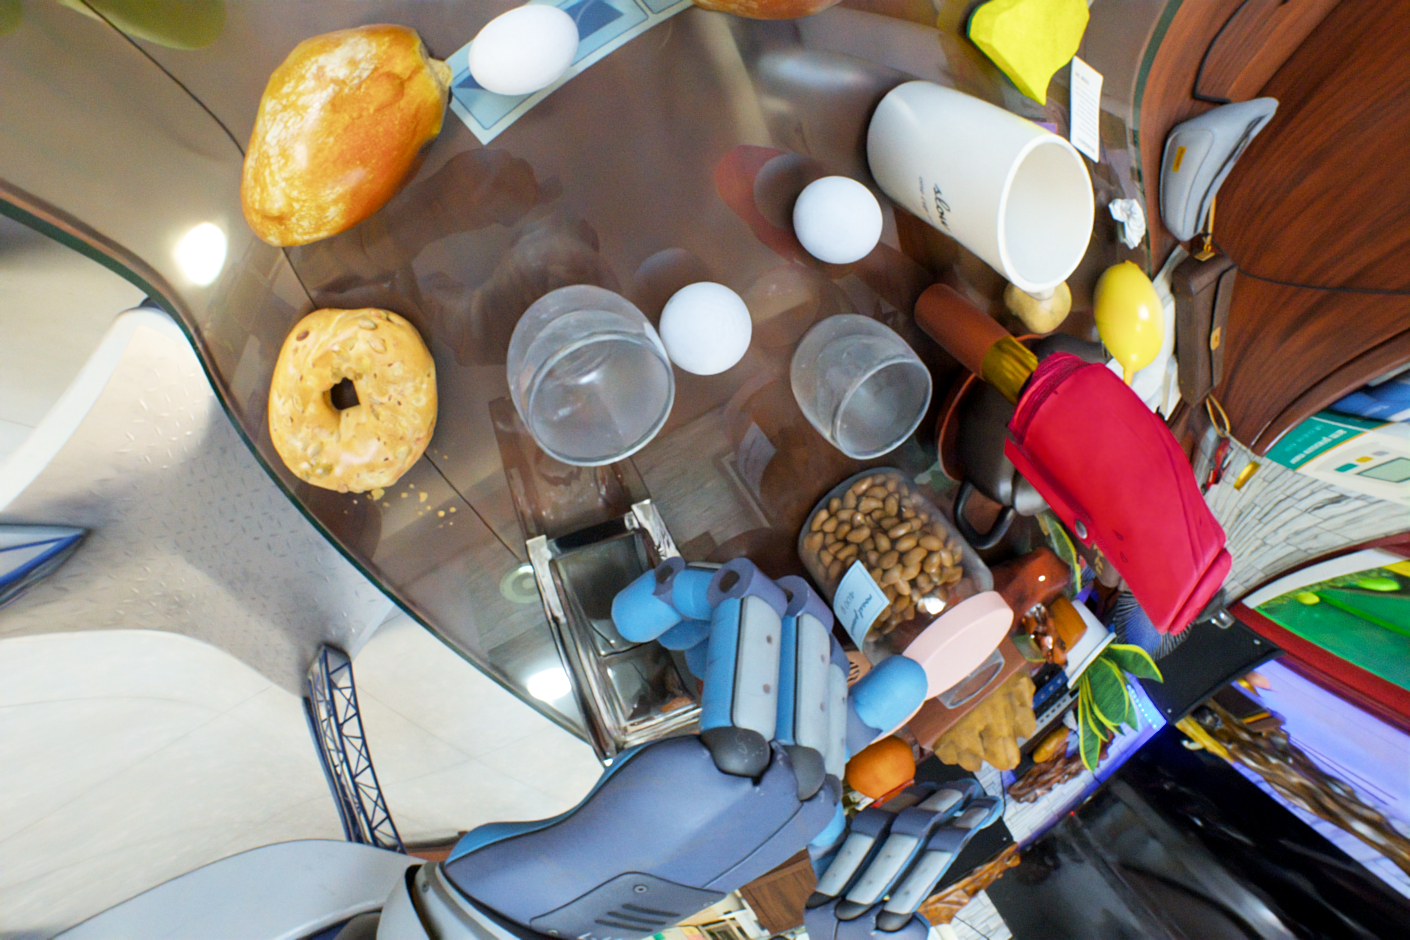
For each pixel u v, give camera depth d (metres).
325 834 1.670
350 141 0.165
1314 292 0.702
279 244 0.193
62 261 0.527
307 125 0.147
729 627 0.132
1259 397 0.828
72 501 0.530
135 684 0.924
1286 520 1.061
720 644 0.130
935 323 0.373
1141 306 0.390
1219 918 1.215
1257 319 0.772
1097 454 0.253
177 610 0.675
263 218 0.169
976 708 0.593
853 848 0.177
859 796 0.713
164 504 0.578
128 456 0.523
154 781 1.126
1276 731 1.205
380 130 0.173
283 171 0.155
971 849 1.306
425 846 1.922
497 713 1.433
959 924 1.374
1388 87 0.610
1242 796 1.311
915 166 0.276
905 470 0.505
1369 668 1.123
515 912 0.096
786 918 3.378
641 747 0.113
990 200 0.237
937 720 0.603
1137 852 1.290
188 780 1.176
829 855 0.187
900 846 0.163
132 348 0.465
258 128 0.145
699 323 0.294
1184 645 1.274
